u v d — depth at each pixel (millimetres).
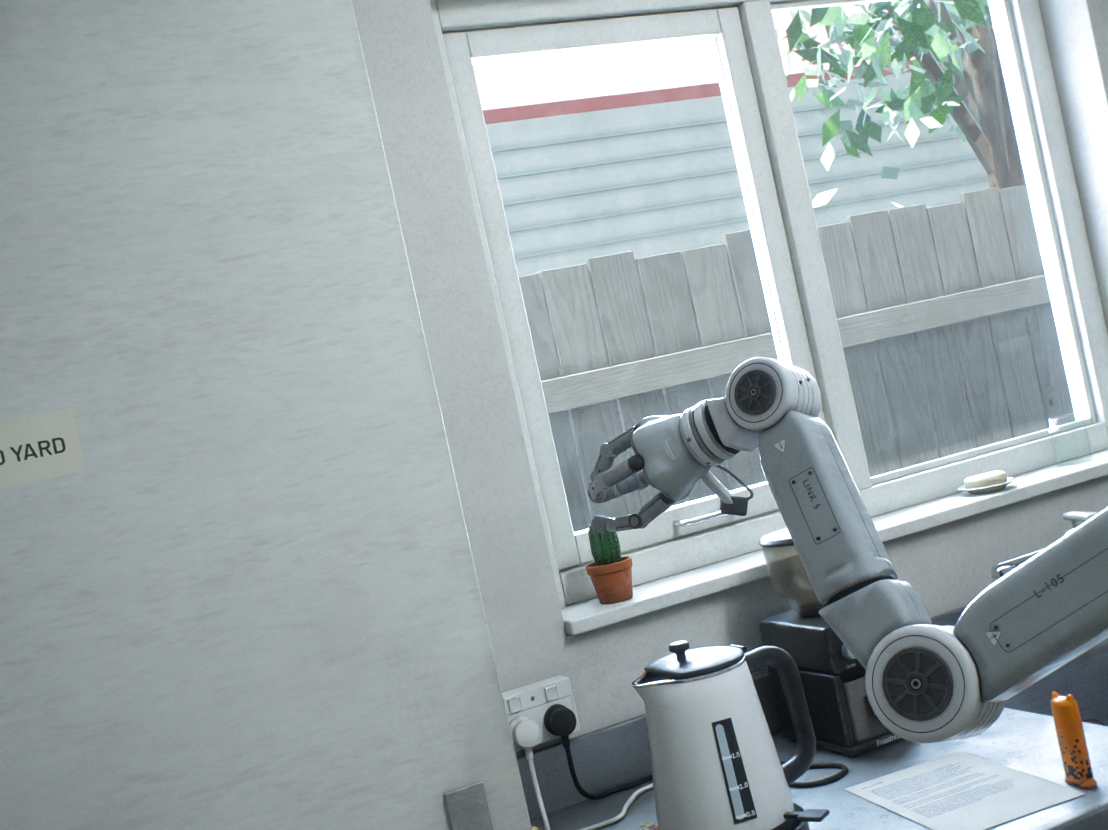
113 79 1262
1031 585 1015
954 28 6009
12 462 1213
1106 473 2200
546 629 1804
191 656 1256
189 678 1255
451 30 1935
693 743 1448
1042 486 2143
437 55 1800
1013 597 1021
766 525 2071
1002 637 1022
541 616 1803
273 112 1311
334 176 1328
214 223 1286
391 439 1332
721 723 1446
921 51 5788
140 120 1268
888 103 5893
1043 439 2309
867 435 3984
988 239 4224
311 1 1330
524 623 1792
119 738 1231
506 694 1755
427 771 1326
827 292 2148
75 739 1218
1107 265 2357
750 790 1443
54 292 1234
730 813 1436
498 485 1791
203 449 1271
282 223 1308
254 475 1285
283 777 1278
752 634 1932
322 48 1331
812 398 1198
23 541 1213
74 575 1226
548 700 1761
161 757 1242
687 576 1961
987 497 2101
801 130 8689
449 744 1335
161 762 1242
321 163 1324
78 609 1225
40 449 1222
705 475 1271
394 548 1327
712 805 1439
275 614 1285
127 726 1234
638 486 1319
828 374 2138
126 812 1229
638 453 1246
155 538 1251
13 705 1202
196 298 1276
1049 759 1570
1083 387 2382
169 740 1245
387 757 1313
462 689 1342
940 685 1035
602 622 1816
